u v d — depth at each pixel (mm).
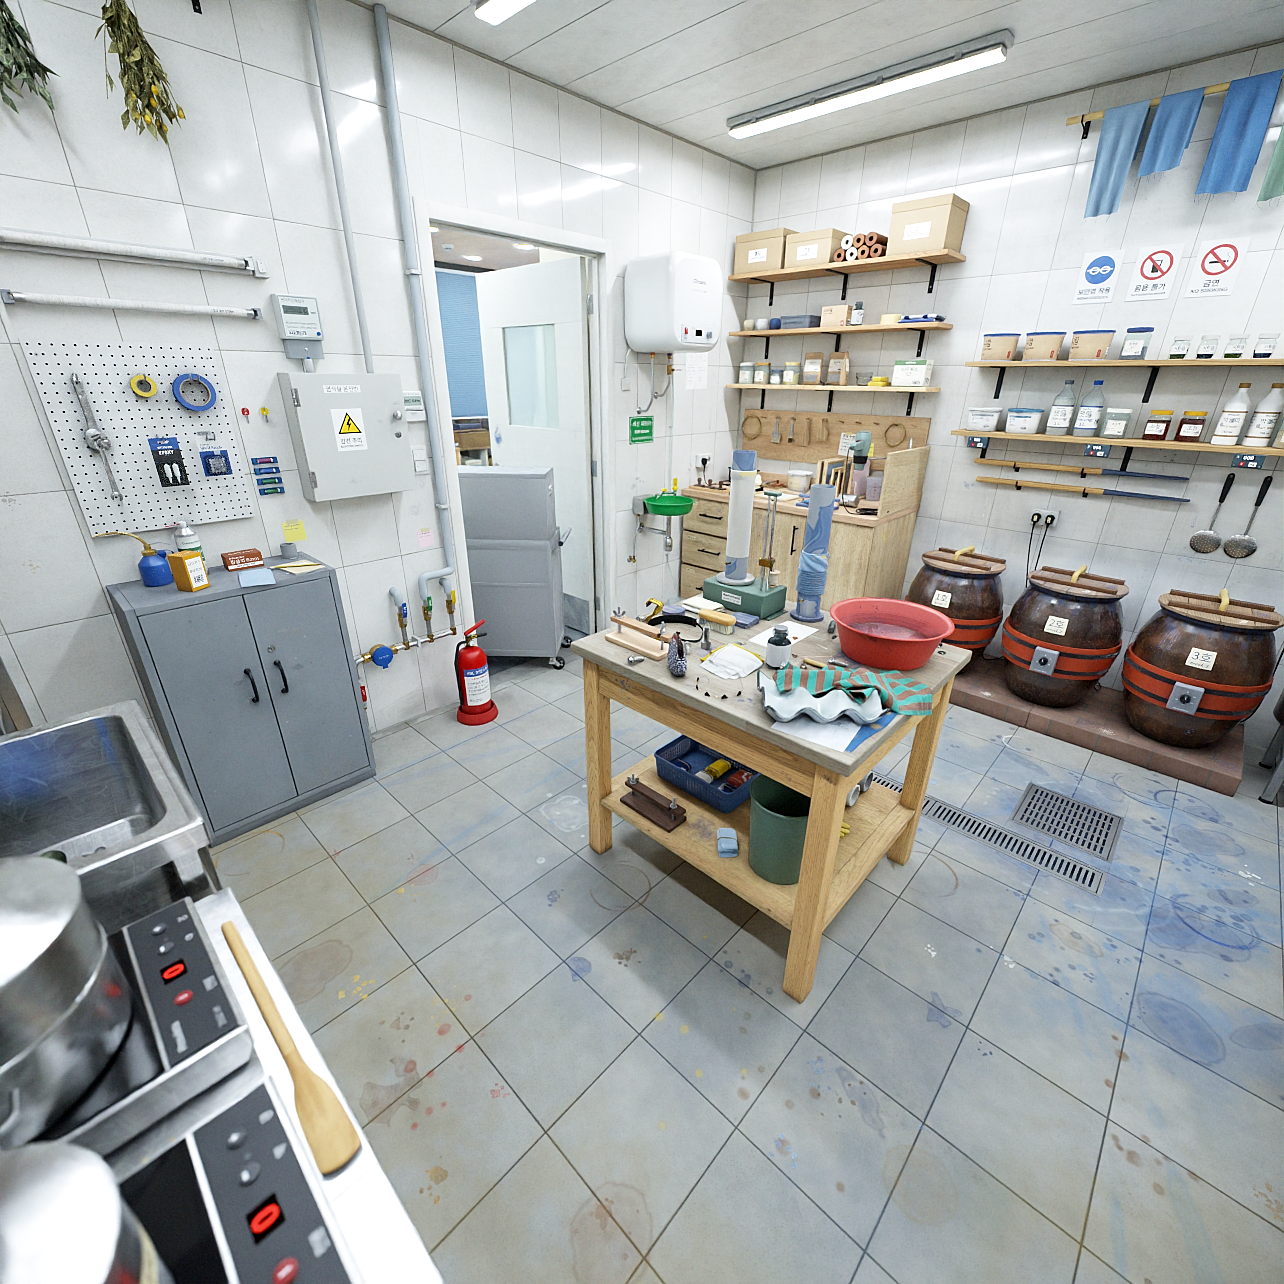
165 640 1836
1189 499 2650
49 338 1707
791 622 1967
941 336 3157
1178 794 2437
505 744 2726
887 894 1951
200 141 1815
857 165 3196
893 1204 1218
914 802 1962
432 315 2445
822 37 2173
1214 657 2365
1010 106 2701
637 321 3073
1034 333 2748
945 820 2281
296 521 2303
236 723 2049
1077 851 2136
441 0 1980
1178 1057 1488
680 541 4046
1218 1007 1608
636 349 3201
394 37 2092
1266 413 2358
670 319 2951
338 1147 679
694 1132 1331
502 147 2464
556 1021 1557
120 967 821
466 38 2201
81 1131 648
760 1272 1123
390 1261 602
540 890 1954
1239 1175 1267
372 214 2197
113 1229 442
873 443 3539
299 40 1913
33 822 1271
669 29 2132
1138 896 1952
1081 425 2756
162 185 1783
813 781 1369
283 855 2086
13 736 1229
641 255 3131
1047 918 1869
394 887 1960
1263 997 1635
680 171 3159
